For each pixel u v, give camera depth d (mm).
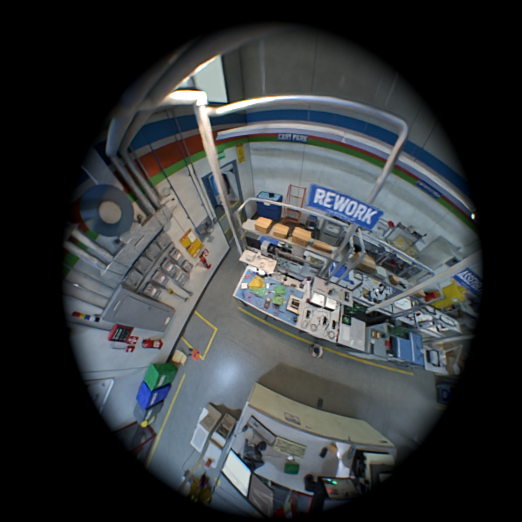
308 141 2043
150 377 1258
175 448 968
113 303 763
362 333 1483
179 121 927
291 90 1329
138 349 1190
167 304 1771
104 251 605
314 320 1663
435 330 1207
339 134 930
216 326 2426
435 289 2096
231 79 1146
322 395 1665
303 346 2202
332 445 720
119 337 859
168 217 1282
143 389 1115
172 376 1677
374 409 1323
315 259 2154
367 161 1744
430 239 1808
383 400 1367
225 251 3380
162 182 1129
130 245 862
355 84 866
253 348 2207
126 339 962
